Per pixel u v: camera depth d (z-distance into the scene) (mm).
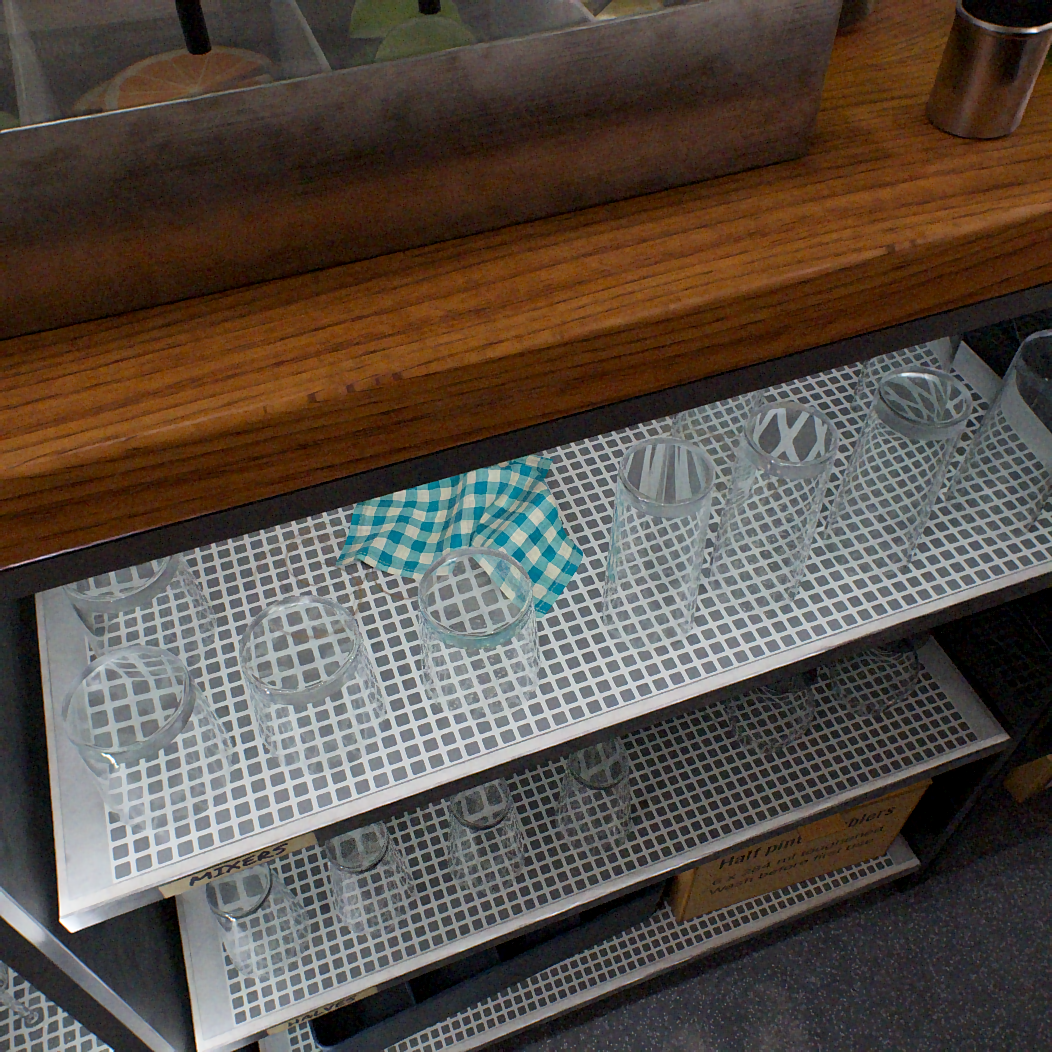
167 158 345
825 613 716
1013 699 979
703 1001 1232
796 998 1233
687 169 424
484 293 388
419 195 388
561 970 1160
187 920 895
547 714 668
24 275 357
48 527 353
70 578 377
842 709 1017
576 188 411
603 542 759
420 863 923
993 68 427
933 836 1192
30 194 338
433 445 391
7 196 336
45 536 356
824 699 1025
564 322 377
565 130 390
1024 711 969
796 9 389
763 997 1234
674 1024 1216
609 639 704
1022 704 969
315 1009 850
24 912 573
